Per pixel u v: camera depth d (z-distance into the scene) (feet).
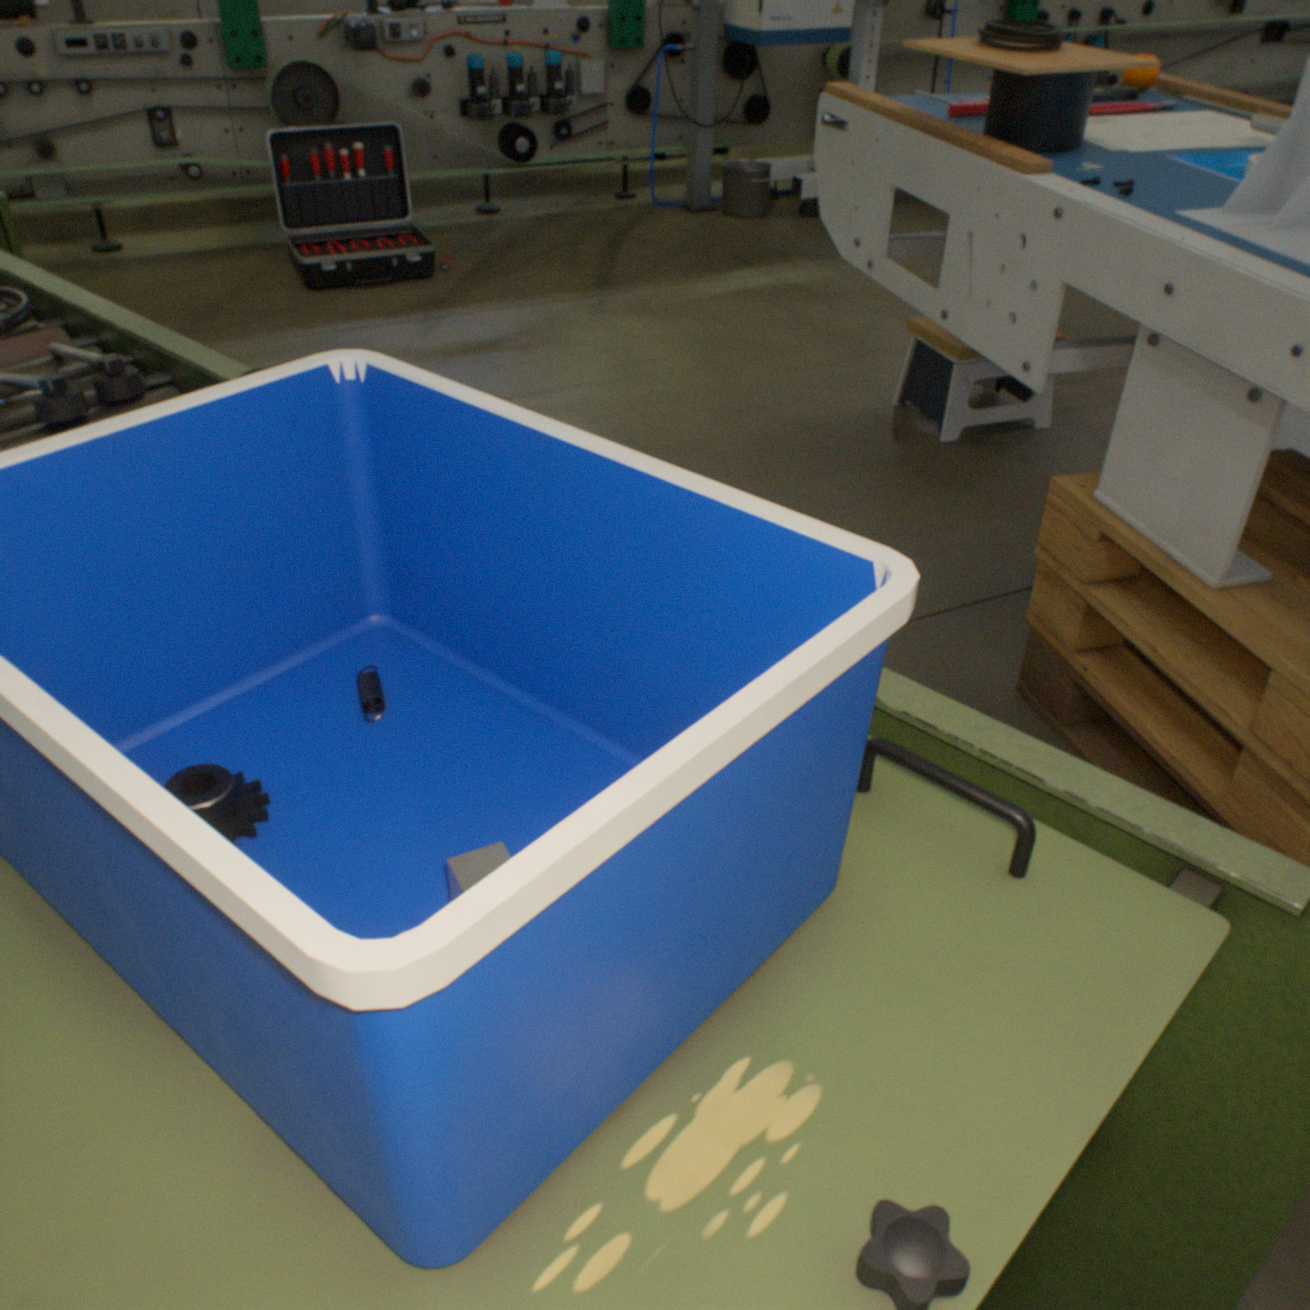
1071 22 18.416
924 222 15.971
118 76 13.269
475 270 13.816
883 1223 1.446
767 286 13.496
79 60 13.031
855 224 7.920
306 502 2.406
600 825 1.225
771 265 14.186
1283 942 2.022
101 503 2.069
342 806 2.146
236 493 2.272
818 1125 1.648
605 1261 1.482
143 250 14.262
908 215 16.267
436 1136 1.282
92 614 2.131
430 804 2.155
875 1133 1.639
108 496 2.074
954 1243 1.511
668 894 1.477
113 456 2.055
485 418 2.158
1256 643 4.961
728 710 1.392
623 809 1.246
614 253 14.495
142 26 13.123
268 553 2.379
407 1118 1.247
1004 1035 1.779
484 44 14.795
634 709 2.214
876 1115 1.663
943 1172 1.592
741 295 13.206
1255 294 4.651
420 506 2.408
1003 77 6.550
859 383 11.068
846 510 8.921
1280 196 5.577
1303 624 5.052
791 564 1.815
